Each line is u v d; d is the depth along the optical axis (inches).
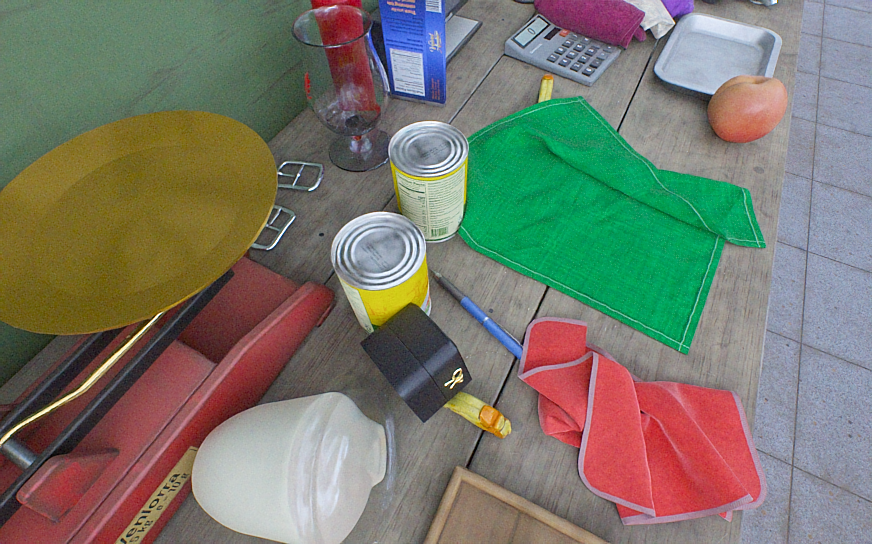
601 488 12.41
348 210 18.66
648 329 15.22
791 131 70.77
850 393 47.04
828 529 40.13
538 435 13.38
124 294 8.84
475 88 23.44
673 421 12.33
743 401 13.85
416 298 13.46
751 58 24.30
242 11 17.27
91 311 8.45
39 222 9.95
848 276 55.26
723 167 19.69
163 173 10.80
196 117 11.49
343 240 12.95
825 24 88.76
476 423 12.96
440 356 11.66
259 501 9.43
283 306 13.35
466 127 21.55
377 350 12.24
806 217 60.73
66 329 8.04
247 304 15.15
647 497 11.85
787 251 57.57
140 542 11.21
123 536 10.49
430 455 13.12
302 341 14.86
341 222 18.29
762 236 17.40
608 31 23.80
